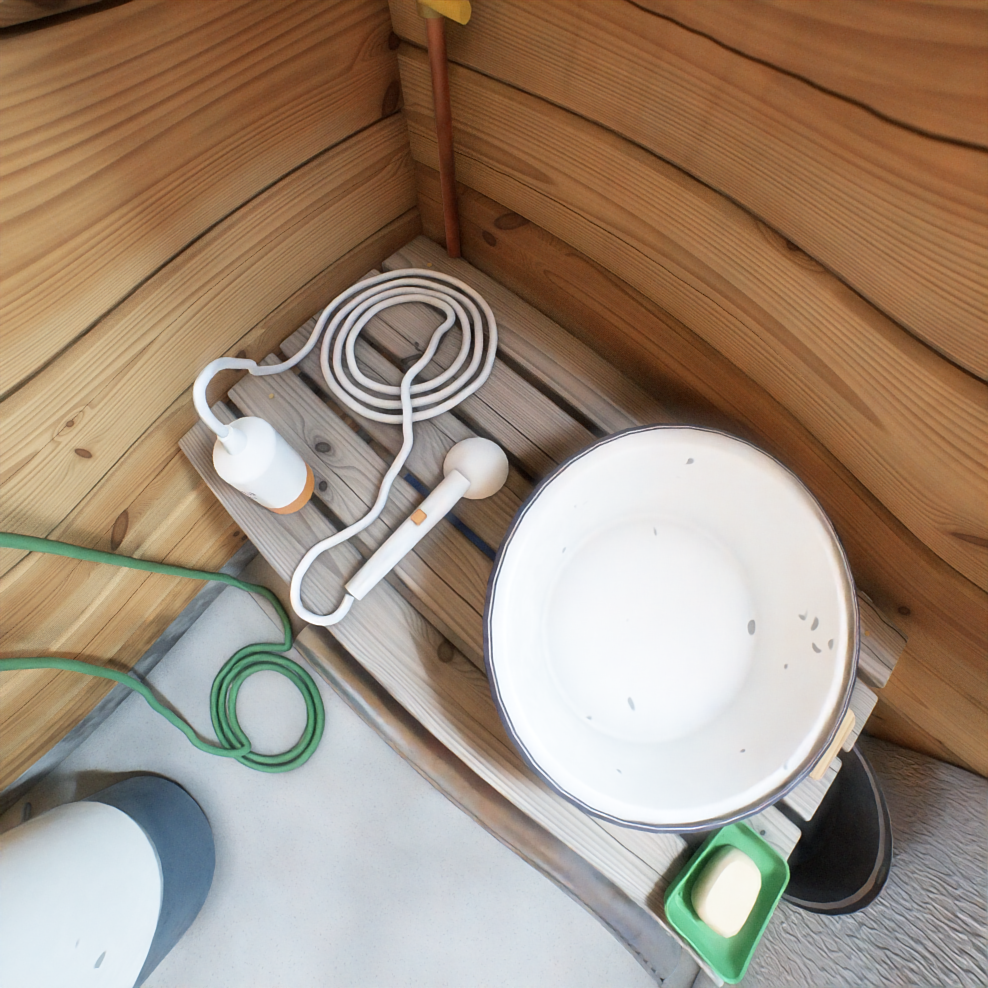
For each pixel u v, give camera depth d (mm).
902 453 343
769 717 384
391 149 508
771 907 360
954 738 577
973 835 564
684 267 400
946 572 391
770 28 217
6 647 526
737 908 354
